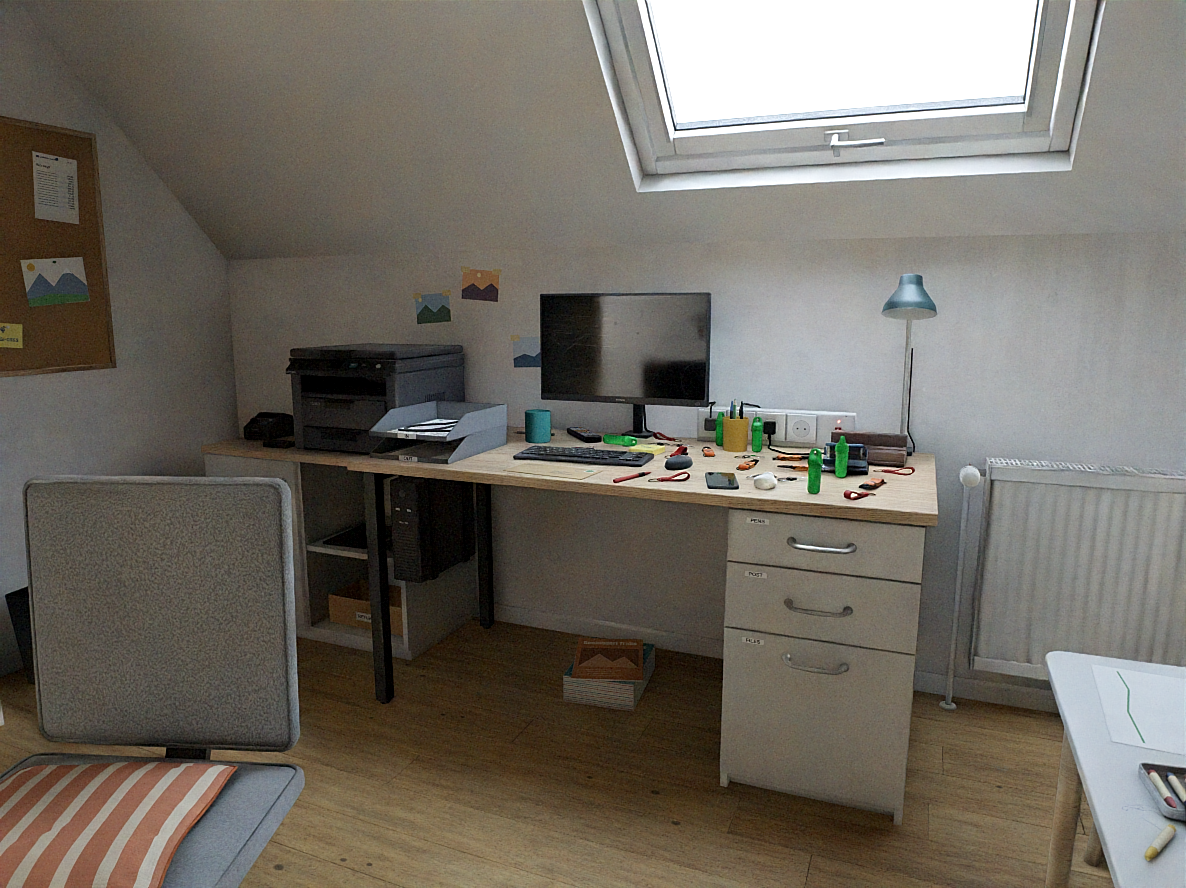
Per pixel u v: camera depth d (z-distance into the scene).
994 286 2.140
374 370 2.416
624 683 2.265
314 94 2.368
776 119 2.158
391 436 2.160
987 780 1.919
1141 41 1.628
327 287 3.016
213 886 0.947
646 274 2.518
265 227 2.953
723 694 1.851
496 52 2.086
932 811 1.803
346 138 2.479
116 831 0.954
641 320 2.316
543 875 1.608
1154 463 2.056
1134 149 1.820
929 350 2.230
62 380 2.597
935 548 2.307
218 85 2.439
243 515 1.172
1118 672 1.405
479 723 2.207
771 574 1.761
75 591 1.190
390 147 2.461
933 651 2.355
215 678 1.191
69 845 0.926
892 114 2.041
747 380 2.446
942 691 2.351
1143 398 2.043
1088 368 2.082
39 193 2.470
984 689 2.303
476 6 1.992
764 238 2.352
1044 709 2.246
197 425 3.116
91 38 2.417
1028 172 1.945
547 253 2.639
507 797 1.870
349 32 2.156
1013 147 1.980
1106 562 2.033
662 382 2.321
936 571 2.316
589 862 1.647
